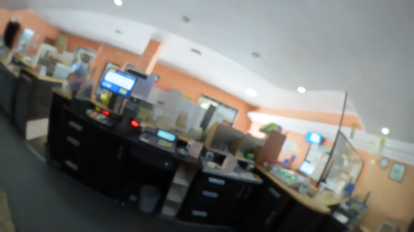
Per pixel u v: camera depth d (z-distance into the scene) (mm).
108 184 1025
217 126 1415
